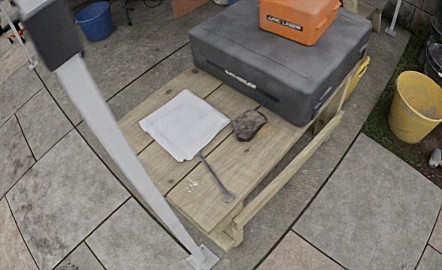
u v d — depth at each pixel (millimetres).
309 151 894
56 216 1098
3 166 1284
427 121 966
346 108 1323
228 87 821
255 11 814
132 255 991
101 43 1842
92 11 1862
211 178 655
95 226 1068
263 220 1043
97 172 1222
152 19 1950
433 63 1185
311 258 936
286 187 1114
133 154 346
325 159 1171
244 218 710
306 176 1133
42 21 163
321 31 688
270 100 719
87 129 1379
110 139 301
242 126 708
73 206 1126
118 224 1070
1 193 1178
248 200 1096
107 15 1764
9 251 984
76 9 2057
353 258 910
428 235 895
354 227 982
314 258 935
